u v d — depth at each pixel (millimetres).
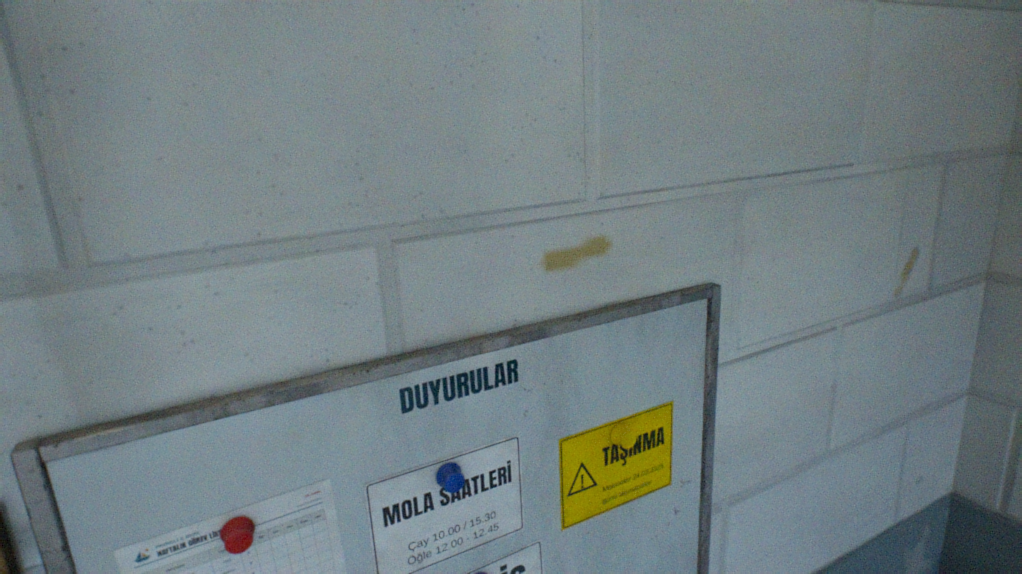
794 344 725
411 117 445
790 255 687
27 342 363
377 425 471
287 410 434
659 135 560
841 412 806
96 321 378
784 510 790
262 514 441
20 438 371
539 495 566
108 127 359
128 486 394
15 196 345
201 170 387
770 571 806
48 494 369
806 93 643
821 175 688
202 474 415
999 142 854
